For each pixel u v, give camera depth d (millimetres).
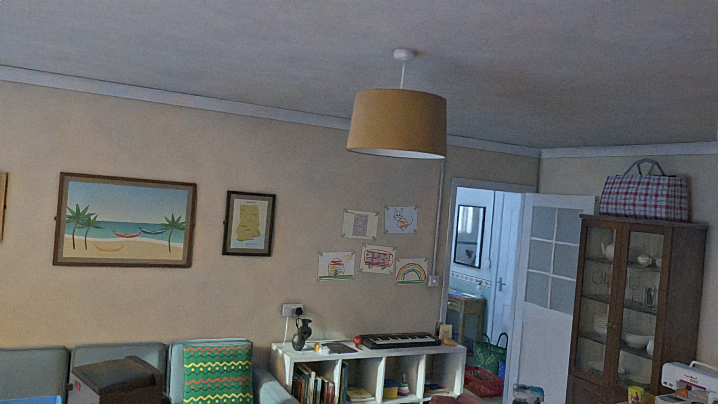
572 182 4825
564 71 2238
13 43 2608
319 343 4145
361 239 4367
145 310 3669
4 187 3265
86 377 2400
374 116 2002
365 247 4383
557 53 1994
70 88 3408
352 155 4299
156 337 3708
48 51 2718
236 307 3942
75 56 2782
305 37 2071
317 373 4202
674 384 3234
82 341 3508
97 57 2759
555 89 2581
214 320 3876
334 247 4265
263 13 1828
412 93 1984
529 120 3541
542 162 5147
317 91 3168
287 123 4051
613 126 3489
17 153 3306
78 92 3436
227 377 3486
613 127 3528
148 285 3670
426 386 4441
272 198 4005
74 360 3290
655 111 2894
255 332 4013
